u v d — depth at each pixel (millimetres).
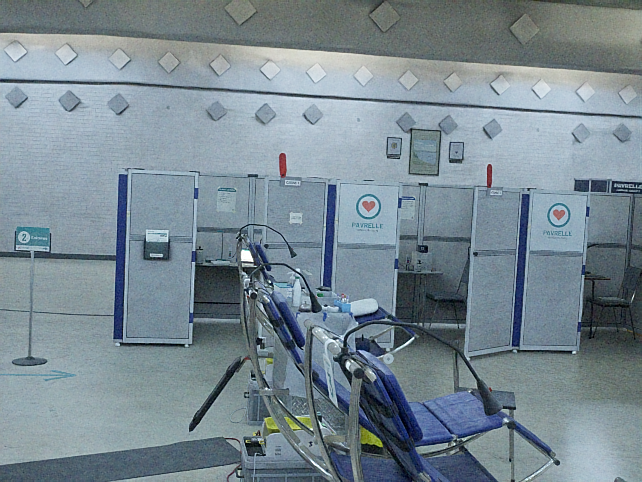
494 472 5182
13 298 10797
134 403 6293
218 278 9856
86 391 6558
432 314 10301
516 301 8872
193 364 7647
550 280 8922
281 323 3586
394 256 8611
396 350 6537
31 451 5139
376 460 4210
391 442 2523
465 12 10576
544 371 8092
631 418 6573
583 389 7445
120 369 7321
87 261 15311
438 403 4208
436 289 10283
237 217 9834
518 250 8832
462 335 9783
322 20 10304
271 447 4334
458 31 10582
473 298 8396
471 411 3992
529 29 10648
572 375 7980
